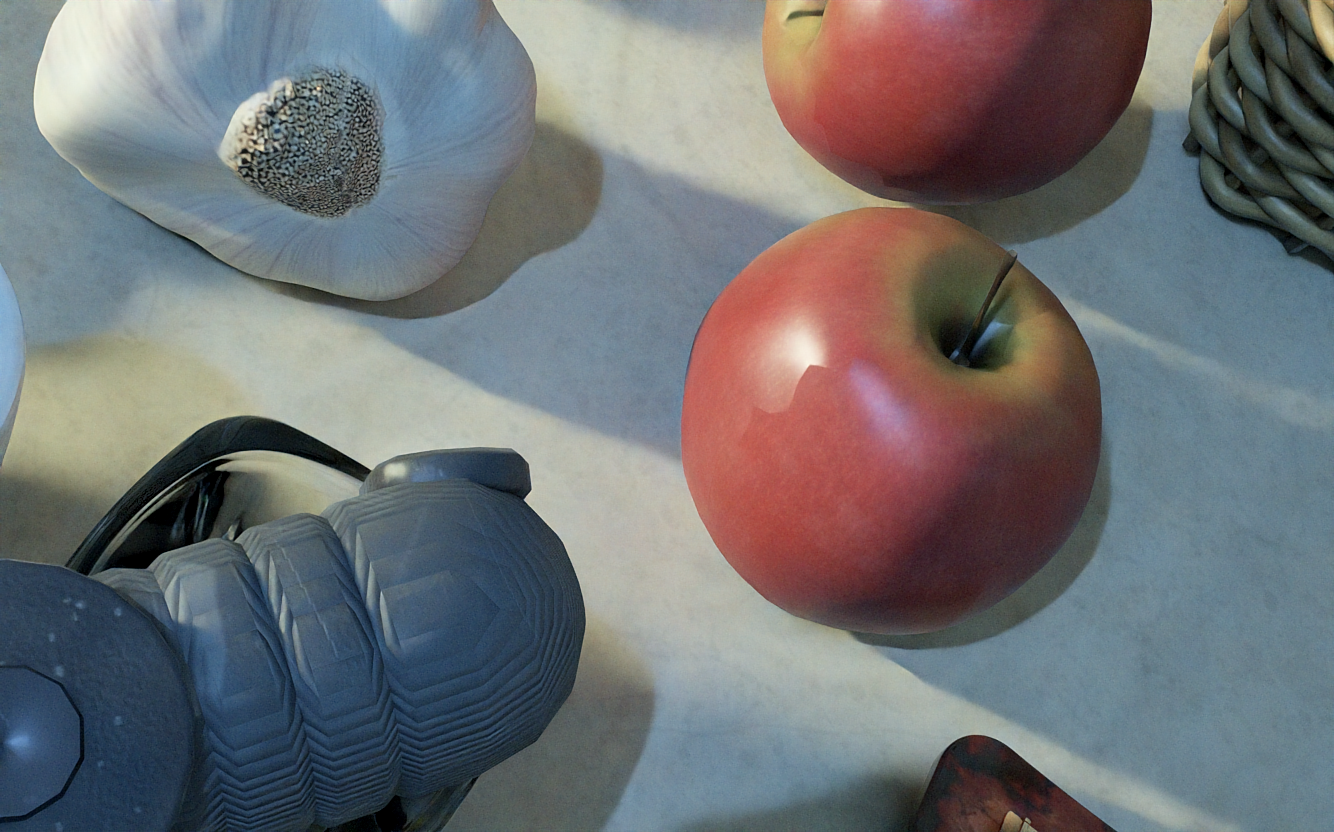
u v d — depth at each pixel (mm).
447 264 353
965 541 329
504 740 117
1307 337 439
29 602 108
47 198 355
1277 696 396
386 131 333
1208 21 471
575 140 398
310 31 327
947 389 325
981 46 367
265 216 337
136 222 359
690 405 349
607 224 392
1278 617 404
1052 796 363
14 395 255
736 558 347
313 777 113
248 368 354
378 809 118
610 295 385
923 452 323
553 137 397
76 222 355
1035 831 357
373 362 362
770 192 408
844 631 370
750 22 426
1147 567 399
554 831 336
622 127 403
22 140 358
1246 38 422
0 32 366
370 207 338
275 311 360
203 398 348
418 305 370
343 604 113
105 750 108
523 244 384
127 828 107
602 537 362
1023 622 384
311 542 114
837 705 363
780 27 395
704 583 365
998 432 326
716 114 412
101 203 358
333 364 359
